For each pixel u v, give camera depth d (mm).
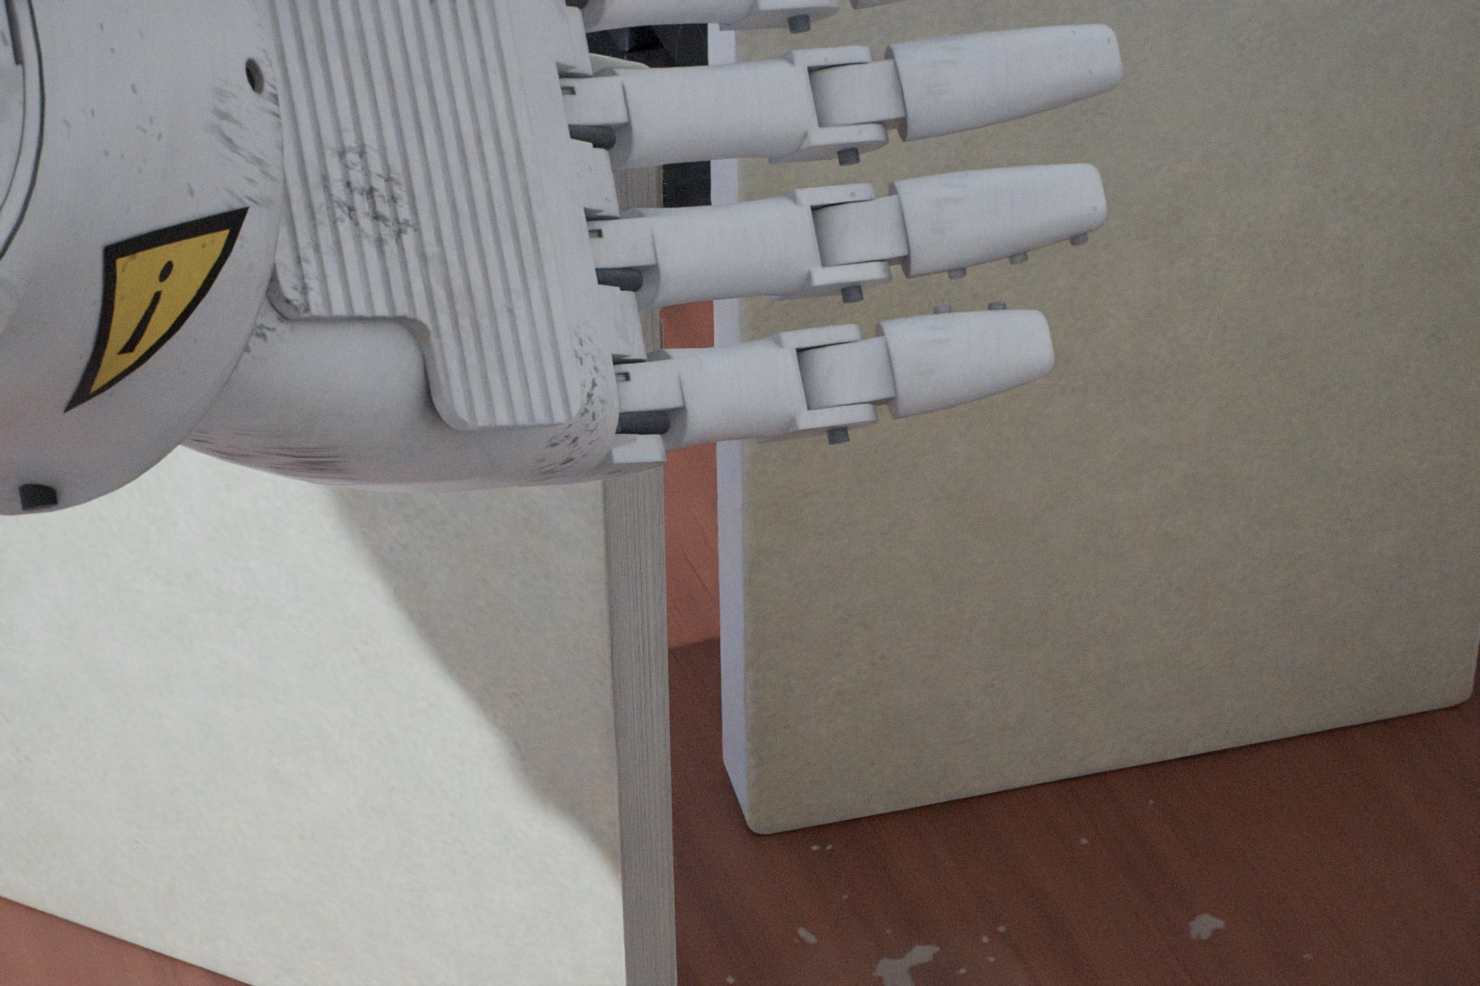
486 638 635
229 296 417
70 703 695
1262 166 679
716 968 724
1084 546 724
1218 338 701
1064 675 744
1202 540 731
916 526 711
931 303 679
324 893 695
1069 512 718
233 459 471
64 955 729
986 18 644
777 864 746
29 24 377
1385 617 756
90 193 383
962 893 739
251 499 640
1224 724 763
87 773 705
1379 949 726
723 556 723
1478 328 715
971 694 741
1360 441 725
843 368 544
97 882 724
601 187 526
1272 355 707
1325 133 678
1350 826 752
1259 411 714
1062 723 752
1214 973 722
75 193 380
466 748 654
